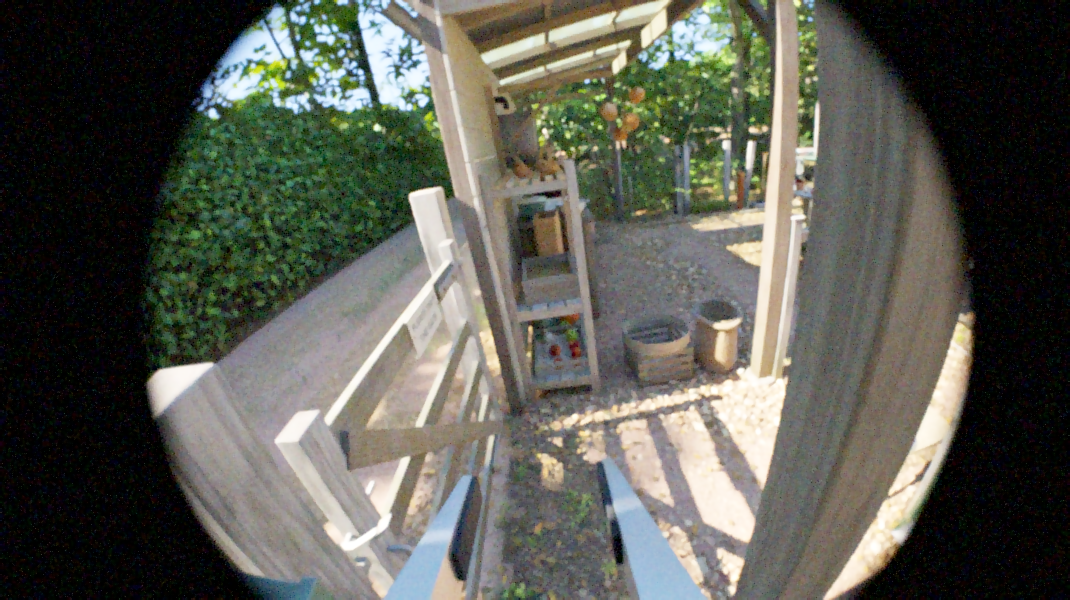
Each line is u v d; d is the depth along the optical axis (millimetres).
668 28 2587
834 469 152
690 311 2979
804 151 5567
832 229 137
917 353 125
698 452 1699
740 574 272
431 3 1267
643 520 87
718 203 6441
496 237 1769
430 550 85
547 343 2536
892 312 117
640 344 2106
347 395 673
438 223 1533
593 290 2979
